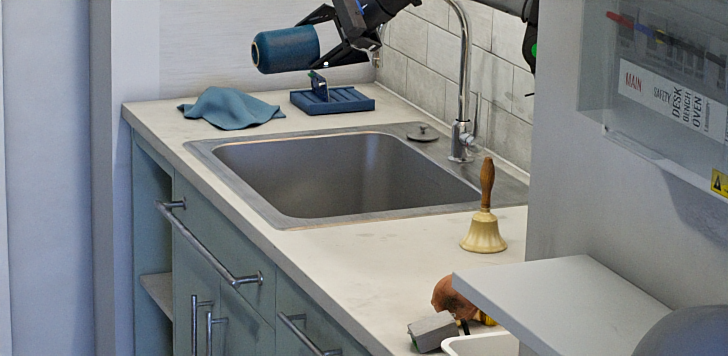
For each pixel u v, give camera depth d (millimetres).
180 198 3628
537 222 2123
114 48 3876
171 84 3954
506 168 3531
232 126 3739
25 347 4205
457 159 3546
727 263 1755
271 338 3182
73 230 4172
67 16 4019
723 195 1648
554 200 2079
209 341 3400
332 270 2949
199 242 3357
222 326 3444
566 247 2062
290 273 3000
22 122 4047
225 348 3440
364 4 3002
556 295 1888
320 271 2942
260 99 3976
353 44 2999
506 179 3453
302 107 3888
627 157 1918
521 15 2859
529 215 2140
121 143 3946
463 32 3483
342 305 2799
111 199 3986
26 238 4130
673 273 1851
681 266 1835
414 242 3094
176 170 3637
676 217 1836
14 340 4189
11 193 4084
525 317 1825
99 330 4210
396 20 4010
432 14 3832
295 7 4020
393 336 2684
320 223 3163
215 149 3604
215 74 3989
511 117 3536
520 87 3489
